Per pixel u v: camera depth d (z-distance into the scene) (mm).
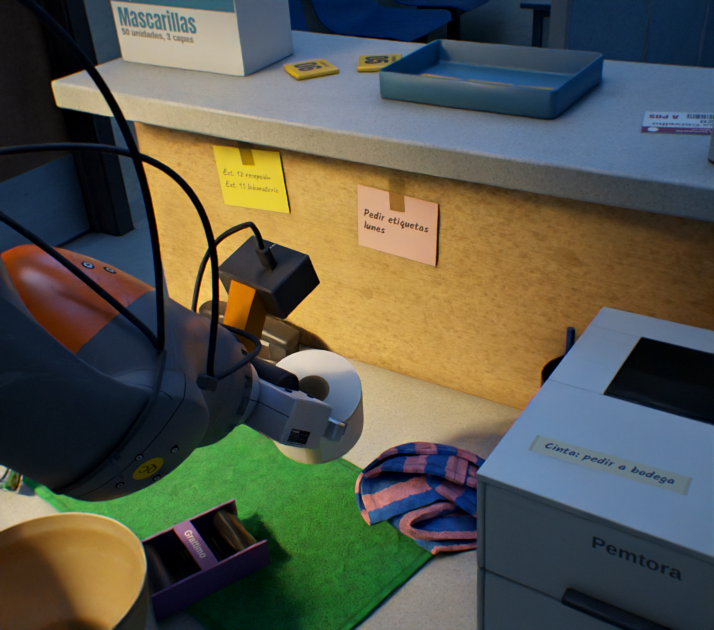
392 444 992
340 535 872
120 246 3181
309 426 719
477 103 878
